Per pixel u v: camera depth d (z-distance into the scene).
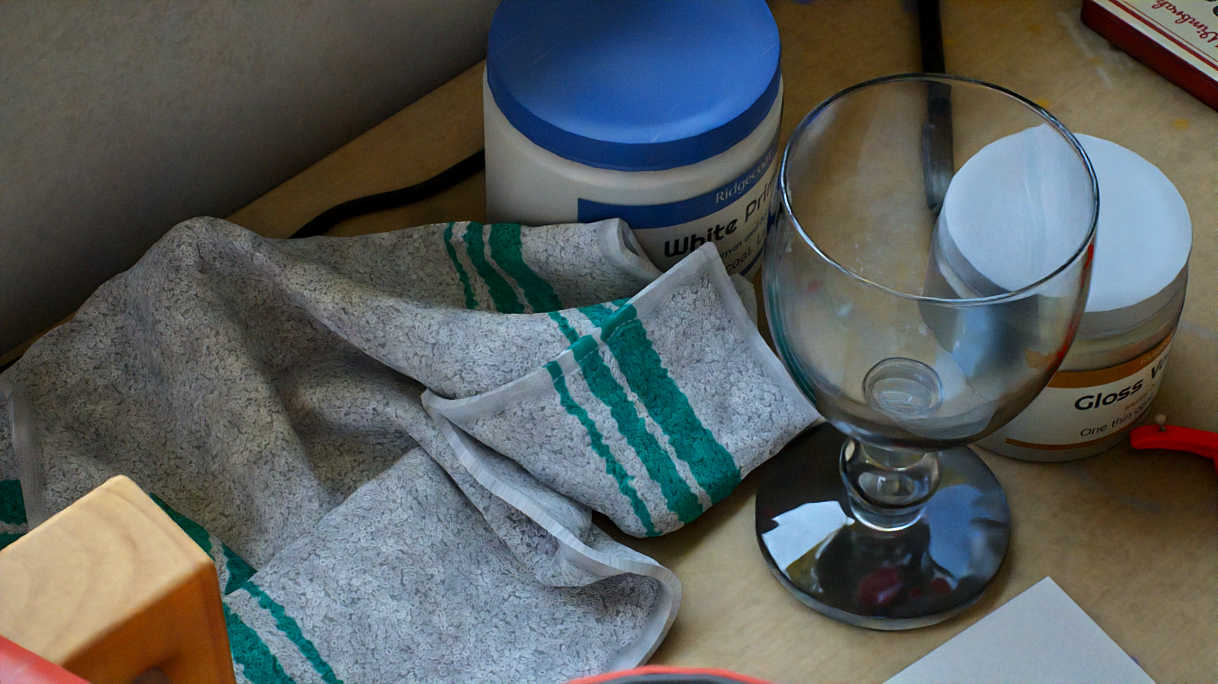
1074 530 0.837
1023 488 0.848
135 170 0.896
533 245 0.852
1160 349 0.829
